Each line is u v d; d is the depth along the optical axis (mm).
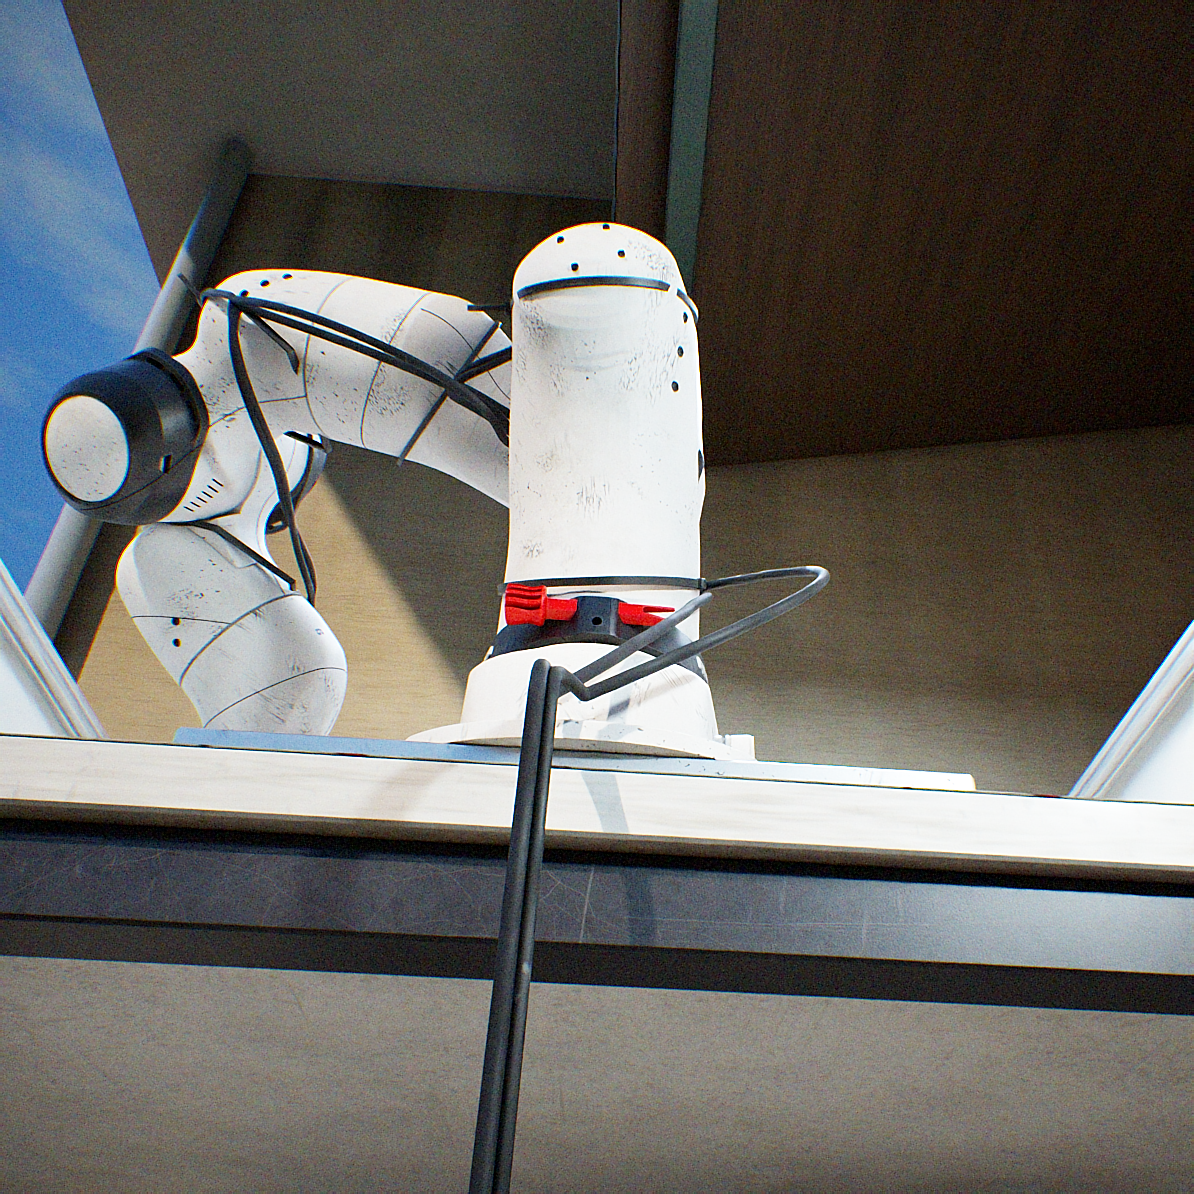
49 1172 847
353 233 3148
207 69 3079
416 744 427
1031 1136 702
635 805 405
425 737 436
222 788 397
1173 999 410
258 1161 803
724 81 1971
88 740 406
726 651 2417
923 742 2319
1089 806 419
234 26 2987
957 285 2425
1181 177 2310
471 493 2626
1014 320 2533
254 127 3207
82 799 391
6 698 1405
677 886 400
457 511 2592
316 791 399
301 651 833
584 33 2979
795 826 405
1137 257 2455
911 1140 716
